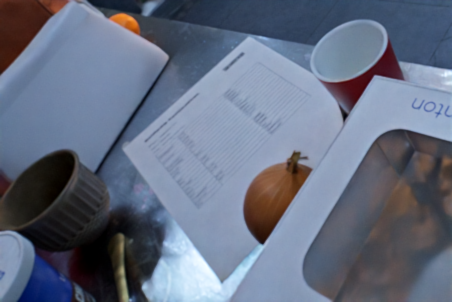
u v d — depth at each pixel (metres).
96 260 0.562
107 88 0.709
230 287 0.475
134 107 0.733
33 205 0.584
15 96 0.623
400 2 2.193
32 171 0.583
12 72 0.635
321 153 0.546
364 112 0.421
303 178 0.449
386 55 0.489
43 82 0.652
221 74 0.717
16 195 0.570
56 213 0.527
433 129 0.382
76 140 0.661
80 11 0.712
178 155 0.631
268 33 2.409
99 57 0.713
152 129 0.689
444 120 0.384
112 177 0.651
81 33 0.706
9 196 0.565
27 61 0.647
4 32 0.828
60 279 0.488
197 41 0.805
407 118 0.399
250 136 0.607
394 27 2.092
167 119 0.692
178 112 0.693
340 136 0.412
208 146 0.622
